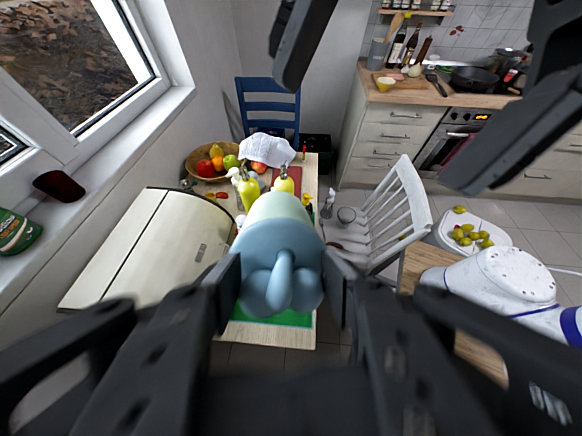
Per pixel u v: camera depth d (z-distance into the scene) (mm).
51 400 461
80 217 492
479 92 1112
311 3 61
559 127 60
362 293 57
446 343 54
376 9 1210
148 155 690
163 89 886
